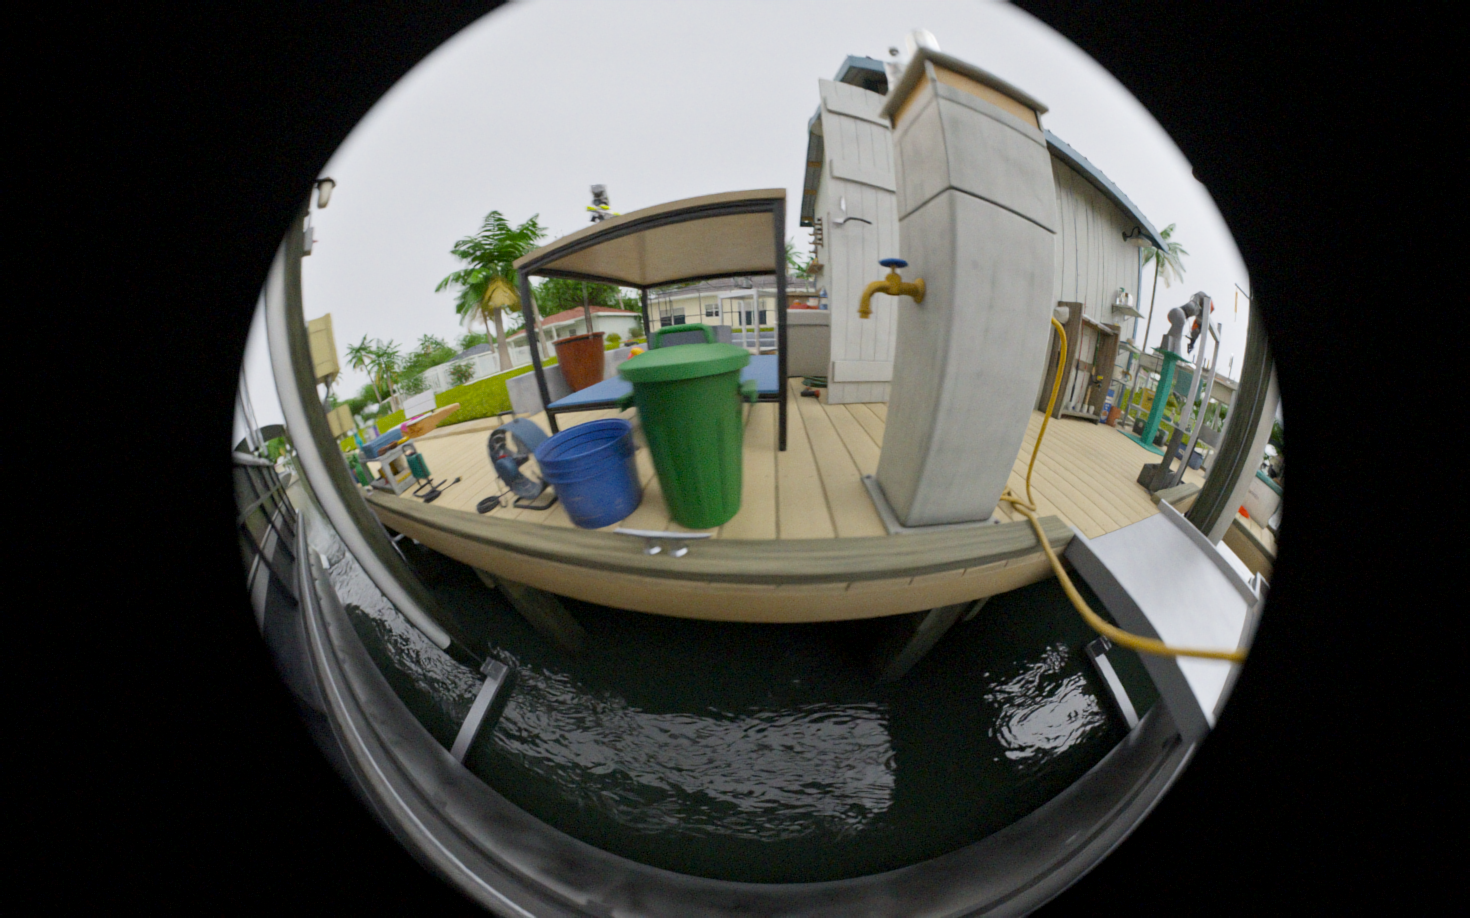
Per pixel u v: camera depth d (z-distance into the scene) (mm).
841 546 493
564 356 1821
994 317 325
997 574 460
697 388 439
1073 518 500
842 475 808
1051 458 841
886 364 1373
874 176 850
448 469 962
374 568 343
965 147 180
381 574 369
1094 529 438
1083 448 922
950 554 439
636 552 490
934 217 296
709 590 494
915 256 392
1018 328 325
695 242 916
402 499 607
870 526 599
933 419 431
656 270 1293
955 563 435
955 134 171
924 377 445
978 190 219
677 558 479
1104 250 735
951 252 290
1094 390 1304
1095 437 1075
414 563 1004
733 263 1339
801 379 2163
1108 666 472
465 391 3139
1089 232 720
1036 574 474
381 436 635
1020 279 281
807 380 1901
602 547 498
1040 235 227
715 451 516
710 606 516
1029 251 250
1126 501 489
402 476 744
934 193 269
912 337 470
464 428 1610
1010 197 208
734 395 501
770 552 490
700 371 411
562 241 620
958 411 415
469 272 3412
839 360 1348
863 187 897
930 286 370
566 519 642
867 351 1344
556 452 644
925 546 468
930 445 453
